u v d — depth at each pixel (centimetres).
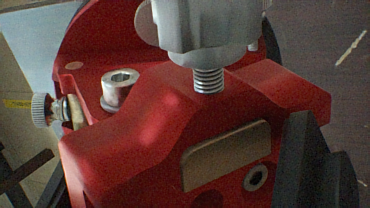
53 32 97.9
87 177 15.2
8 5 263.8
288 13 63.3
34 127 314.4
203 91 15.7
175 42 13.9
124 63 23.2
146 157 15.4
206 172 16.1
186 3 13.5
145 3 21.8
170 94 15.9
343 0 58.1
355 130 65.6
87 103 20.8
